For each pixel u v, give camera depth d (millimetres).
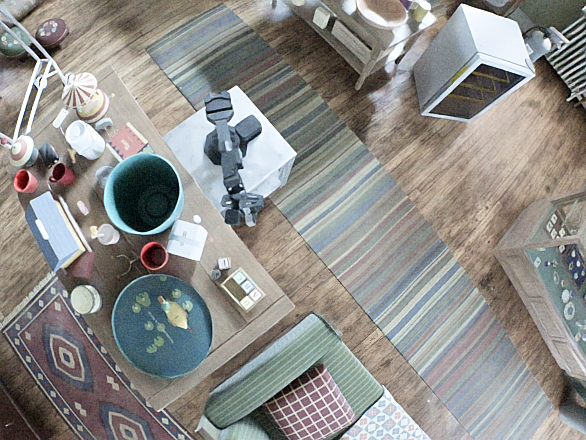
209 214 1408
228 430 1335
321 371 1563
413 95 2480
